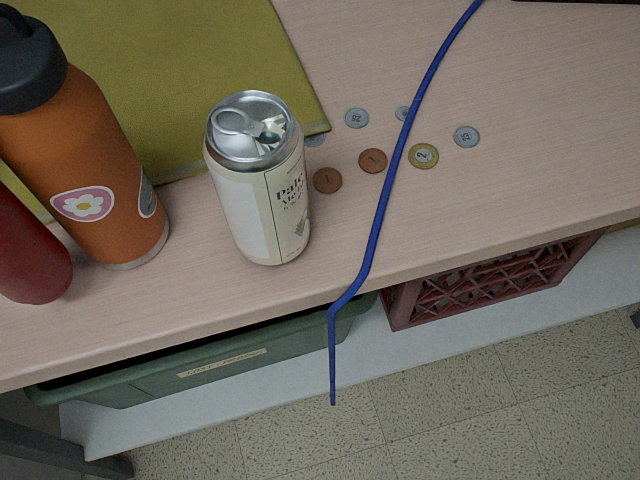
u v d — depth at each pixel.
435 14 0.621
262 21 0.616
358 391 1.347
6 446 0.798
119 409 1.067
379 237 0.512
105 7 0.630
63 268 0.441
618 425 1.301
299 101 0.570
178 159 0.545
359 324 1.124
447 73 0.587
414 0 0.630
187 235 0.517
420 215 0.520
